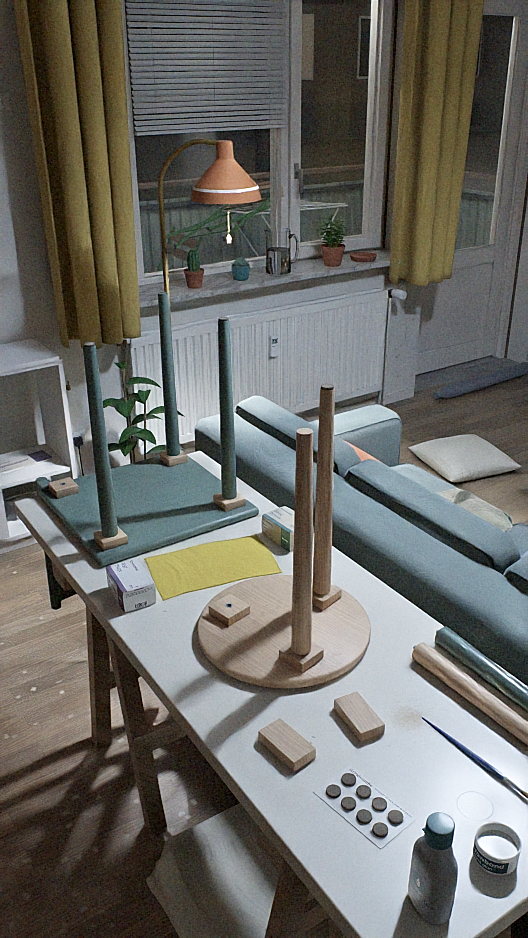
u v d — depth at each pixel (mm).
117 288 3052
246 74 3443
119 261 3060
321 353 3969
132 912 1794
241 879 1860
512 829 1059
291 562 1701
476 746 1236
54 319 3252
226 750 1234
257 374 3790
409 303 4311
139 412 3520
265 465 2070
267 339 3755
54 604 2182
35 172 2992
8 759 2200
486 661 1364
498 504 3459
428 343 4848
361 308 4002
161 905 1808
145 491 1943
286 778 1184
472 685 1313
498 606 1515
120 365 3134
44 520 1866
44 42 2692
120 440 3159
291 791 1162
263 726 1279
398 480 1882
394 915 988
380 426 2794
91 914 1790
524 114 4529
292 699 1333
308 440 1191
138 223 3468
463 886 1023
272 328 3737
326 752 1229
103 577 1656
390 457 2870
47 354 2943
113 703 2395
